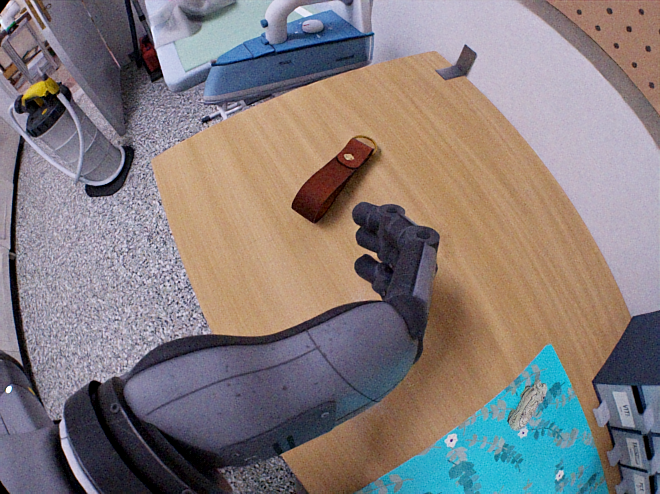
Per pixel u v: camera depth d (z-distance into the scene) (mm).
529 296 262
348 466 208
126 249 1188
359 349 83
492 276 267
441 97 341
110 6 1138
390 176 296
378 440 216
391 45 467
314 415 78
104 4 1091
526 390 223
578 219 295
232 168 292
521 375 235
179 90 416
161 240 1211
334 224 276
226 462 71
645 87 133
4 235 1028
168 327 1092
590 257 280
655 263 206
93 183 1169
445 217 284
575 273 272
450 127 324
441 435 218
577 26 173
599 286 268
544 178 311
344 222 278
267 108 320
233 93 386
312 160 298
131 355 1038
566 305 259
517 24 238
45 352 979
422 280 109
